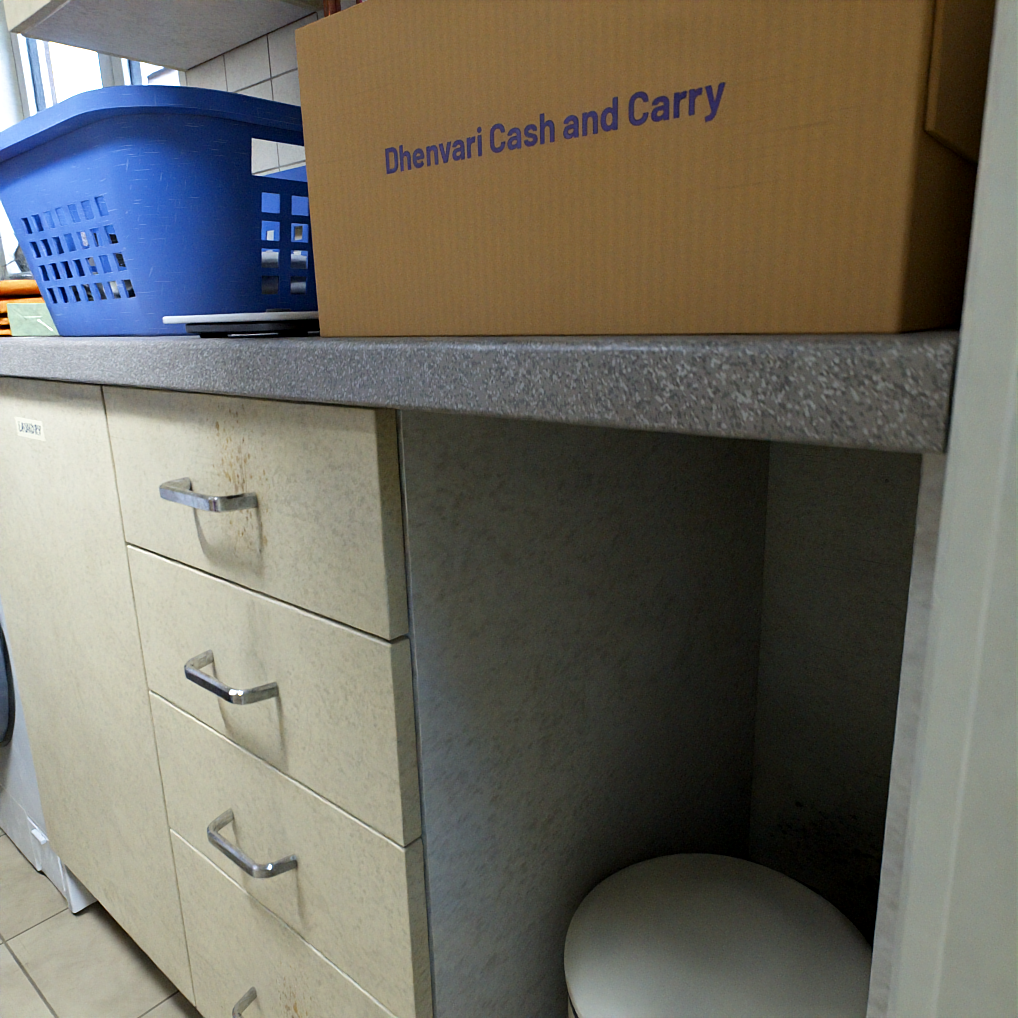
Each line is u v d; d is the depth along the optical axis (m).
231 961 0.805
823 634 0.945
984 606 0.215
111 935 1.218
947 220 0.349
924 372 0.258
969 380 0.211
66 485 0.842
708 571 0.858
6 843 1.443
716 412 0.309
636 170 0.367
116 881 1.006
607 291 0.390
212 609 0.674
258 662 0.639
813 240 0.325
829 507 0.909
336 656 0.561
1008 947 0.228
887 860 0.354
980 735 0.222
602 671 0.719
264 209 1.091
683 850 0.910
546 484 0.616
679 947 0.611
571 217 0.394
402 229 0.469
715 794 0.959
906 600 0.874
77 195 0.785
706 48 0.336
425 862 0.574
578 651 0.684
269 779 0.668
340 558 0.533
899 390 0.264
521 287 0.423
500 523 0.581
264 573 0.604
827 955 0.609
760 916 0.639
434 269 0.459
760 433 0.299
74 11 1.272
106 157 0.721
